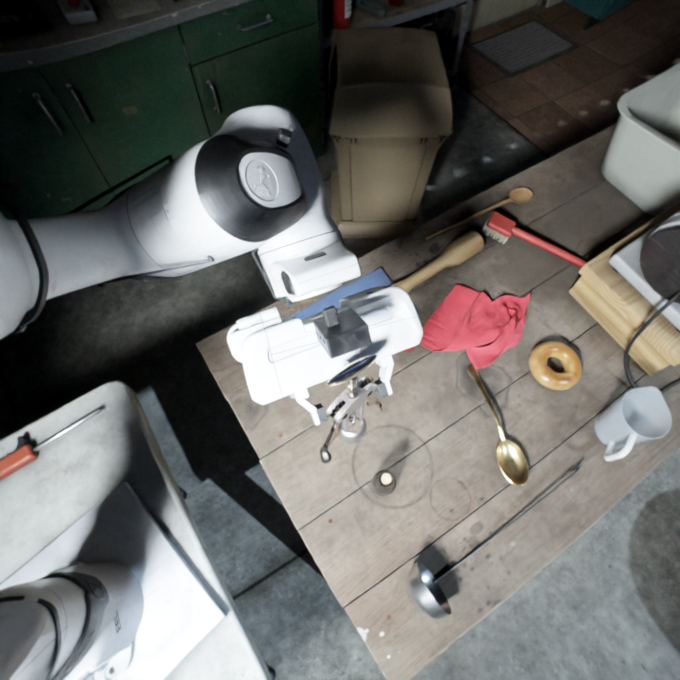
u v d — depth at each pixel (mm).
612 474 783
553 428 825
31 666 475
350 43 1476
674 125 1178
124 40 1241
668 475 1505
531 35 2768
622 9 2879
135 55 1307
